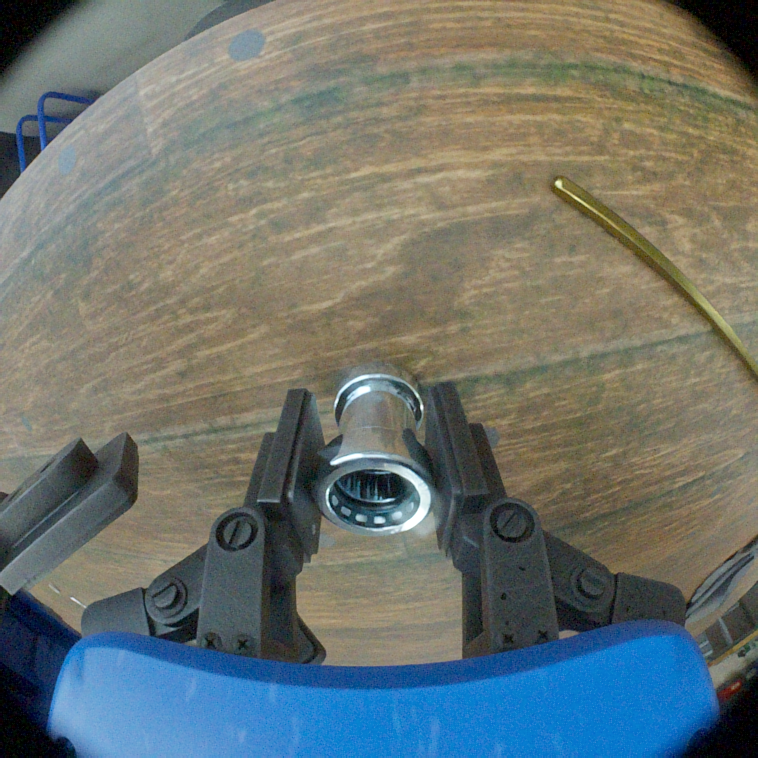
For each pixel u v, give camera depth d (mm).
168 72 68
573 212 89
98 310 110
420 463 75
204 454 142
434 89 75
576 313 106
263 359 119
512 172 86
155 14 293
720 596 233
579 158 81
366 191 91
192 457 144
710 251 87
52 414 139
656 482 147
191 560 58
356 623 225
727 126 59
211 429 135
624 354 112
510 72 69
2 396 137
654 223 87
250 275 104
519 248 97
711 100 56
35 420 143
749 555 216
